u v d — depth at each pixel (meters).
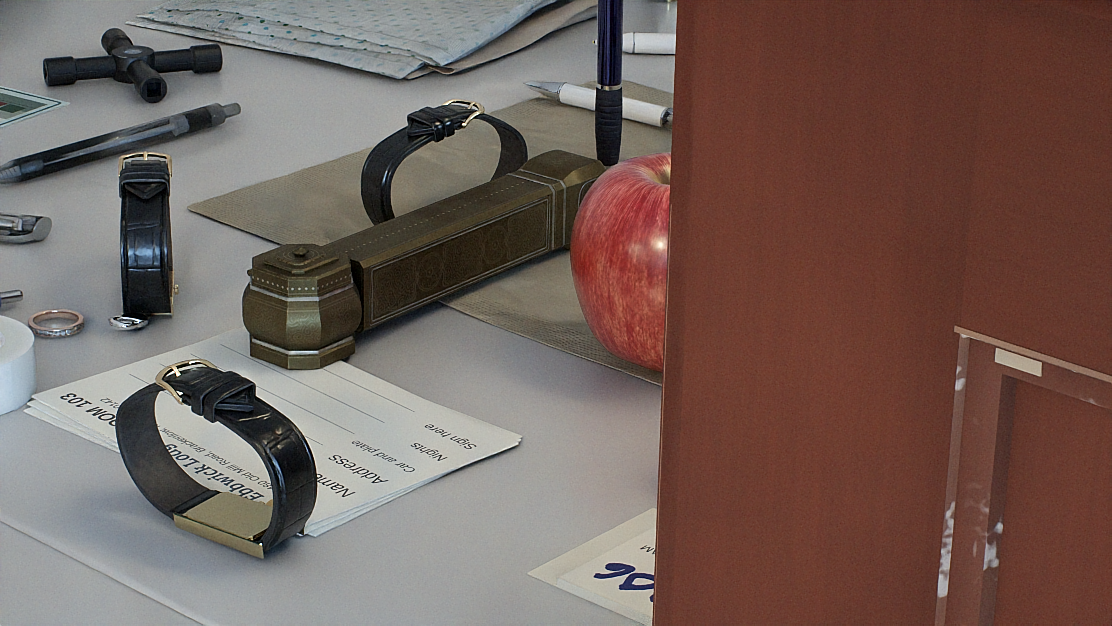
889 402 0.523
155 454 0.844
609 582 0.795
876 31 0.501
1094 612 0.513
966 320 0.505
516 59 1.304
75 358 0.950
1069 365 0.492
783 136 0.523
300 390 0.923
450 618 0.779
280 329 0.932
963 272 0.502
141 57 1.250
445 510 0.845
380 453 0.877
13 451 0.878
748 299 0.541
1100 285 0.482
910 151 0.503
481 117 1.059
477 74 1.280
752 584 0.562
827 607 0.549
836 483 0.538
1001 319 0.499
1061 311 0.490
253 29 1.314
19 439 0.887
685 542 0.572
